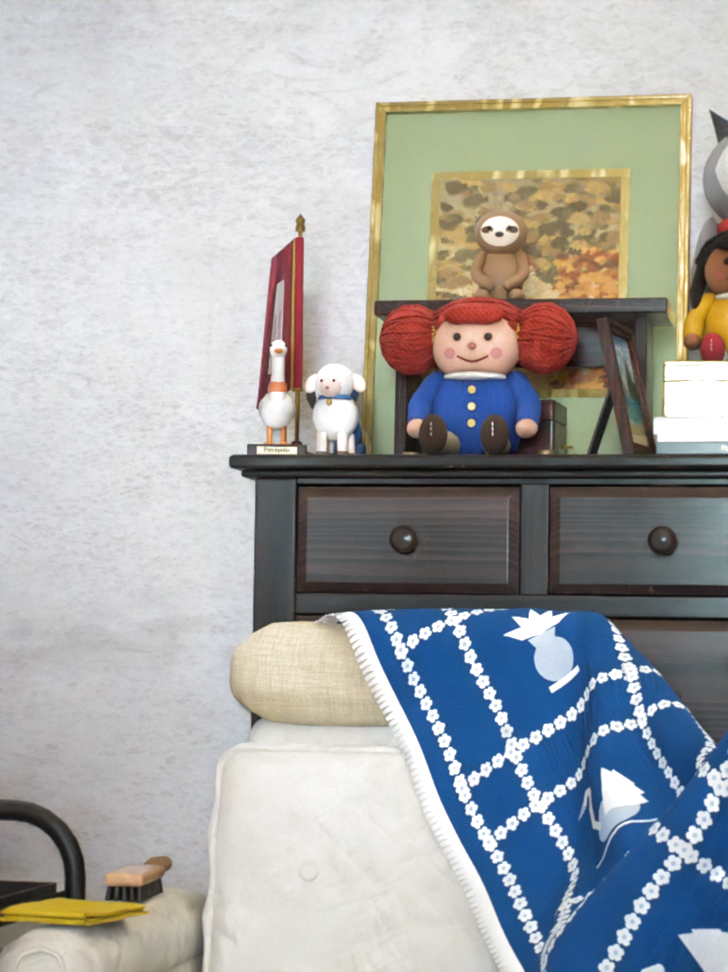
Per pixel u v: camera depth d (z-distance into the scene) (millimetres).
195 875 3521
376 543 3087
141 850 3538
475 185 3481
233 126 3585
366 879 2749
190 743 3535
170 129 3602
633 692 2712
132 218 3604
